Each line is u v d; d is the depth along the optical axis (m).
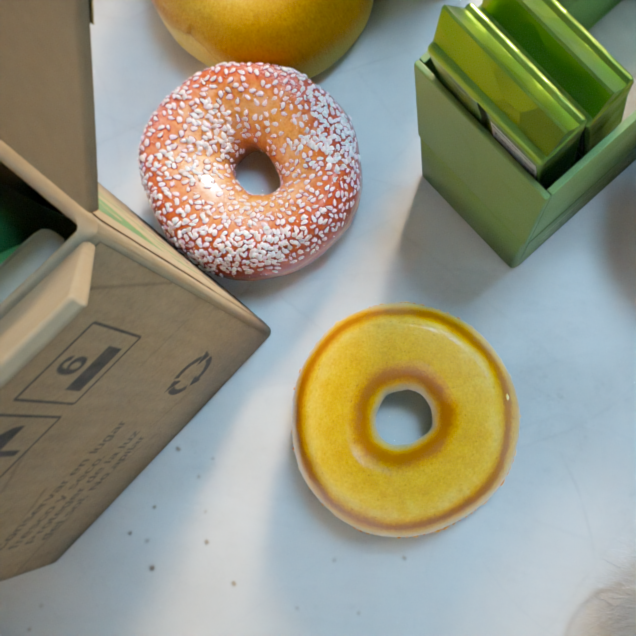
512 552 0.305
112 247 0.168
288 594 0.302
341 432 0.276
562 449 0.313
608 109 0.221
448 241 0.330
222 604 0.302
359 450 0.276
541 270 0.328
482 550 0.305
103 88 0.342
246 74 0.302
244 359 0.312
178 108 0.299
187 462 0.312
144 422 0.267
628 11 0.346
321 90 0.304
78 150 0.142
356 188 0.307
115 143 0.337
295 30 0.311
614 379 0.319
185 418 0.304
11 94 0.144
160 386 0.254
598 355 0.321
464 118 0.235
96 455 0.252
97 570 0.304
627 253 0.329
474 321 0.323
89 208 0.154
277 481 0.310
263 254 0.289
